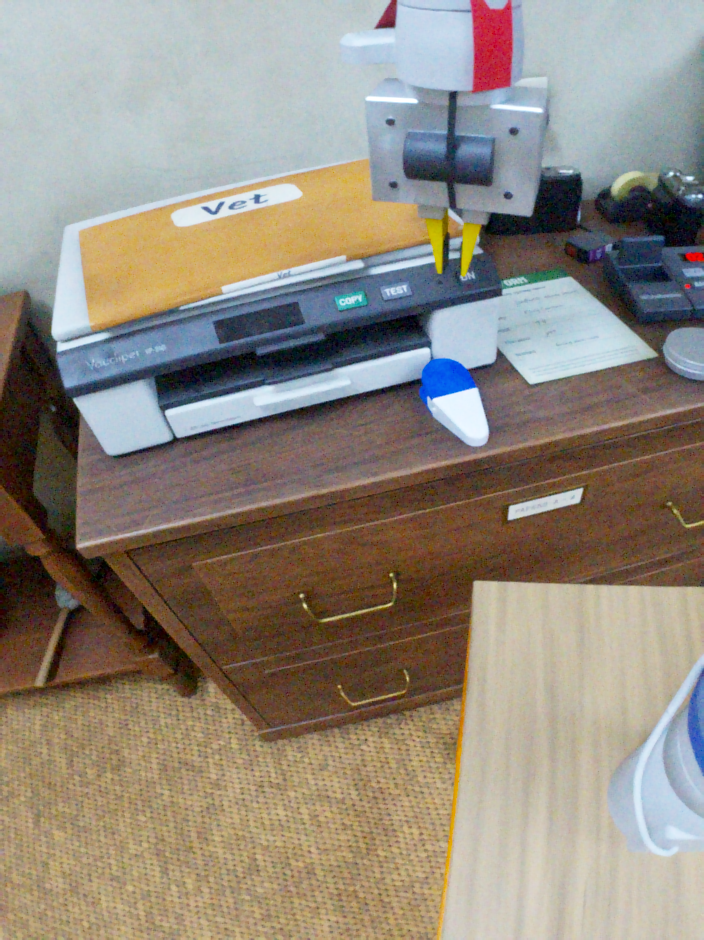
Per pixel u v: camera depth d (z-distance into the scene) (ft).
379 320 1.889
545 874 1.325
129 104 2.303
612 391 2.042
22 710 4.081
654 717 1.550
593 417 1.972
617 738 1.529
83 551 1.884
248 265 1.843
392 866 3.194
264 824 3.436
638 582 3.062
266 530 2.056
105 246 2.083
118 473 2.053
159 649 3.507
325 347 2.025
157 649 3.482
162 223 2.146
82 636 3.750
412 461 1.937
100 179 2.532
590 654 1.702
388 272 1.884
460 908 1.298
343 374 2.028
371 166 1.354
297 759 3.694
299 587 2.369
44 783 3.708
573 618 1.784
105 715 4.011
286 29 2.186
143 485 2.003
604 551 2.692
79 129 2.335
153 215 2.210
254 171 2.665
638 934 1.189
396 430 2.033
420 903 3.032
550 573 2.747
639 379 2.067
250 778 3.639
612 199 2.830
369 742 3.719
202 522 1.893
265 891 3.162
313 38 2.236
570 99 2.624
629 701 1.592
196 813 3.515
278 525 2.048
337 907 3.065
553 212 2.704
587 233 2.630
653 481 2.327
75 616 3.855
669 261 2.350
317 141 2.609
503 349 2.241
